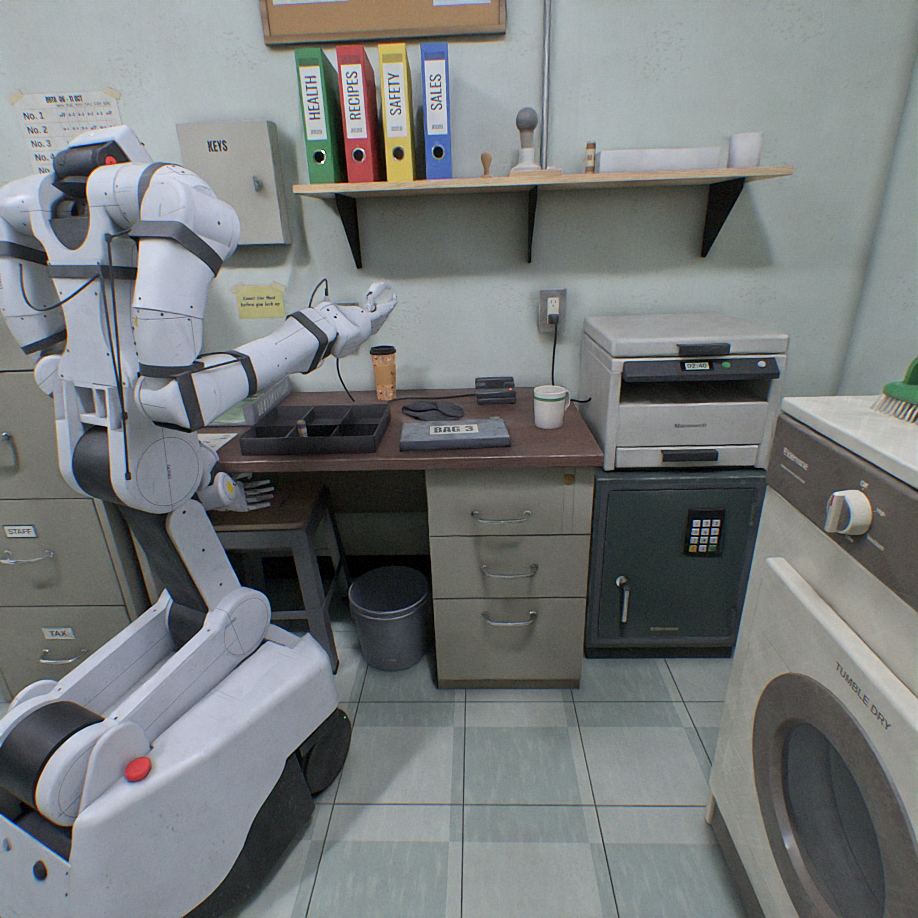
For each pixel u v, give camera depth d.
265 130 1.532
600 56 1.509
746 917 1.066
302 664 1.205
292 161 1.628
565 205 1.650
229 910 1.106
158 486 0.985
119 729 0.950
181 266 0.778
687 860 1.165
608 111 1.556
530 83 1.537
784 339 1.347
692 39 1.488
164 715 1.063
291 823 1.171
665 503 1.489
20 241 0.991
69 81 1.569
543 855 1.183
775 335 1.349
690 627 1.639
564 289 1.698
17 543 1.420
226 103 1.577
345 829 1.249
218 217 0.813
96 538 1.407
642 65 1.514
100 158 0.863
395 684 1.647
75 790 0.922
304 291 1.766
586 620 1.644
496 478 1.343
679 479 1.460
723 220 1.533
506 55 1.514
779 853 0.834
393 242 1.703
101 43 1.532
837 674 0.697
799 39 1.481
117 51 1.538
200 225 0.789
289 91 1.562
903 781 0.591
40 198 0.901
